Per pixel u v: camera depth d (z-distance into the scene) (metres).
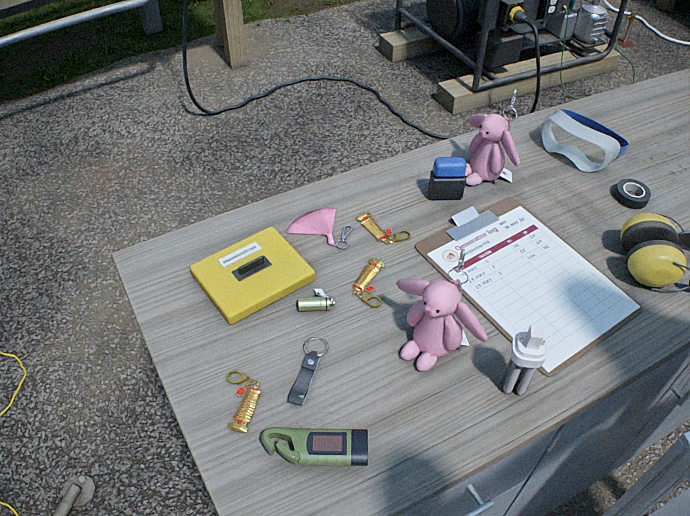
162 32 3.282
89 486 1.641
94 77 2.978
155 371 1.897
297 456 0.748
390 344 0.896
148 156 2.566
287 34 3.259
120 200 2.389
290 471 0.769
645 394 1.067
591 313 0.934
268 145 2.622
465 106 2.800
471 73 3.044
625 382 0.867
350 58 3.102
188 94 2.870
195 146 2.611
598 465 1.387
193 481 1.676
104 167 2.518
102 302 2.063
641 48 3.331
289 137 2.660
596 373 0.871
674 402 1.323
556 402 0.840
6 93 2.906
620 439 1.282
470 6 2.671
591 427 1.020
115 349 1.944
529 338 0.748
